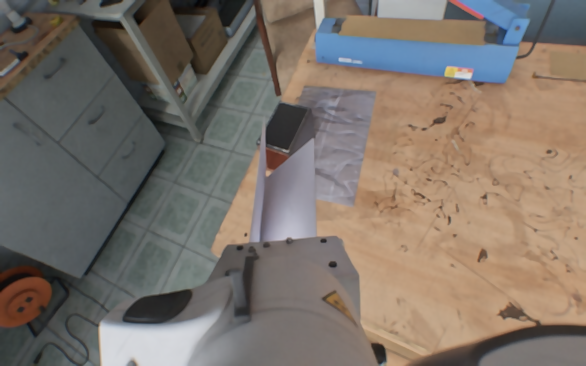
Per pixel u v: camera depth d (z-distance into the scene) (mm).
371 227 475
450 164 500
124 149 1596
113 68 1851
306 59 722
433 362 66
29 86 1153
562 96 518
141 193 1801
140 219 1703
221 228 536
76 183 1391
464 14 774
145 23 1440
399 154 531
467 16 775
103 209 1547
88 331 1430
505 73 537
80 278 1592
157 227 1648
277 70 1368
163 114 1860
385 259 446
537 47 584
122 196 1641
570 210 424
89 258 1527
